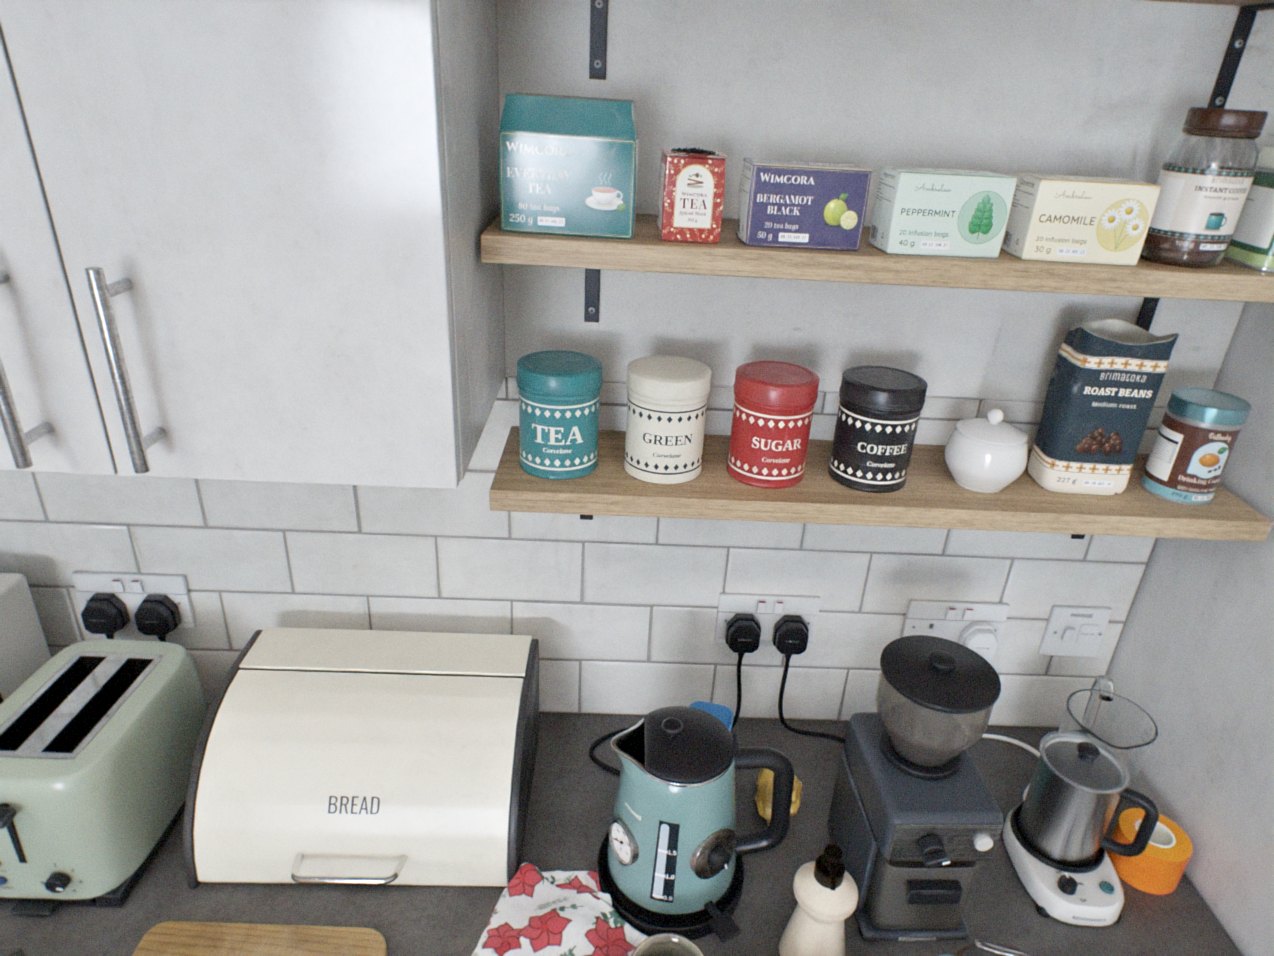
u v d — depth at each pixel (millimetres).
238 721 1010
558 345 1038
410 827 984
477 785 993
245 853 979
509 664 1101
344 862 986
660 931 955
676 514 930
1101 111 936
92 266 669
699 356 1049
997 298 1026
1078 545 1178
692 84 913
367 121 627
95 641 1087
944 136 943
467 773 996
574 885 1017
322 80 614
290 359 706
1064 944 994
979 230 823
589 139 776
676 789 900
